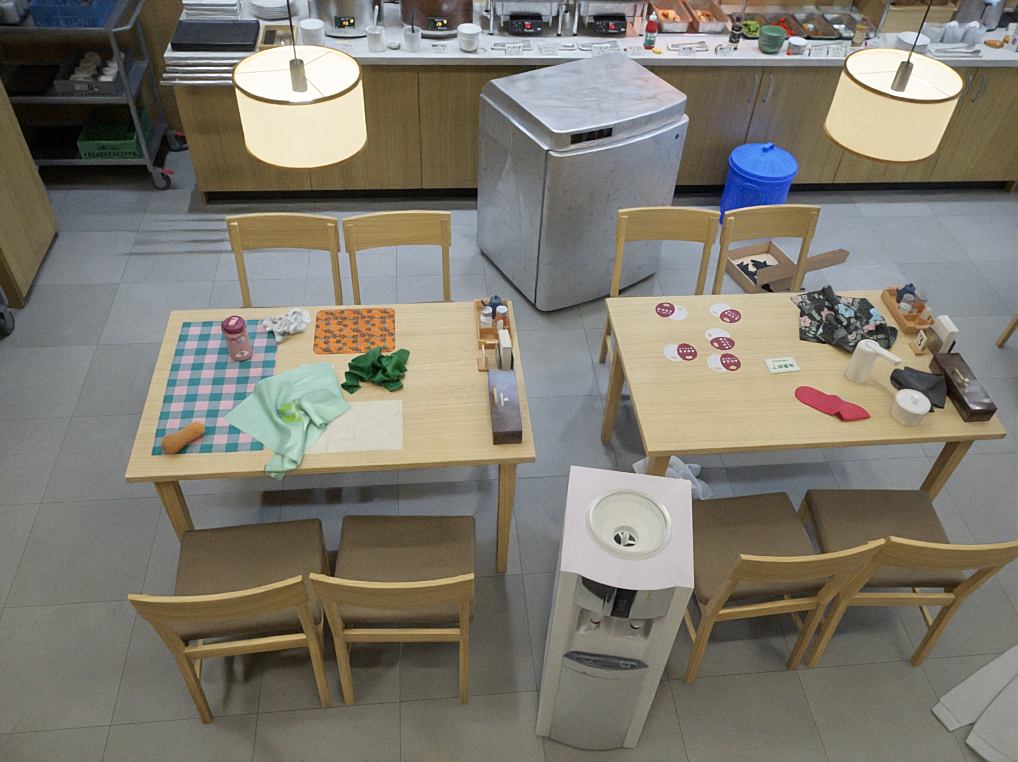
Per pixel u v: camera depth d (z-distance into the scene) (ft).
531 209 12.630
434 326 9.786
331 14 13.723
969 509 11.327
